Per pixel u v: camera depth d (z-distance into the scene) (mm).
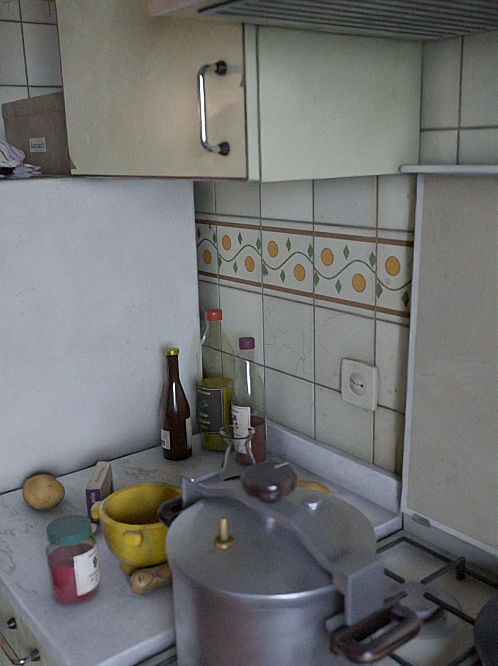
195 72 923
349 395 1257
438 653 897
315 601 685
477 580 1044
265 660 698
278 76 872
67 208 1316
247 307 1465
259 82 857
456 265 1012
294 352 1371
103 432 1449
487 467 1020
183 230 1480
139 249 1424
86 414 1417
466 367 1024
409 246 1104
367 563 674
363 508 1220
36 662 1071
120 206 1381
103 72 1114
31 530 1180
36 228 1287
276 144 889
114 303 1411
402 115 1019
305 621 691
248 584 687
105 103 1126
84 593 978
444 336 1046
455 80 989
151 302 1463
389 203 1121
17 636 1132
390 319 1161
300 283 1322
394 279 1139
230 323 1523
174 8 708
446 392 1058
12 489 1349
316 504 807
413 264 1074
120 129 1103
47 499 1225
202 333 1619
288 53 875
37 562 1087
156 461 1429
